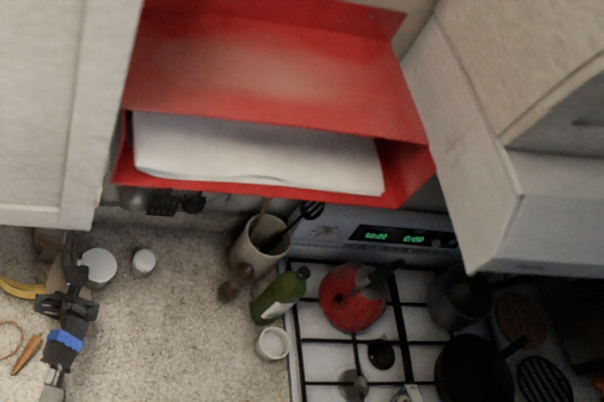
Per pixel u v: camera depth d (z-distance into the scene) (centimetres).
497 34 67.3
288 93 82.9
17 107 74.0
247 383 134.1
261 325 141.6
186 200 137.9
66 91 70.4
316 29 90.8
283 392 132.6
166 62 85.7
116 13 57.6
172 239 154.5
